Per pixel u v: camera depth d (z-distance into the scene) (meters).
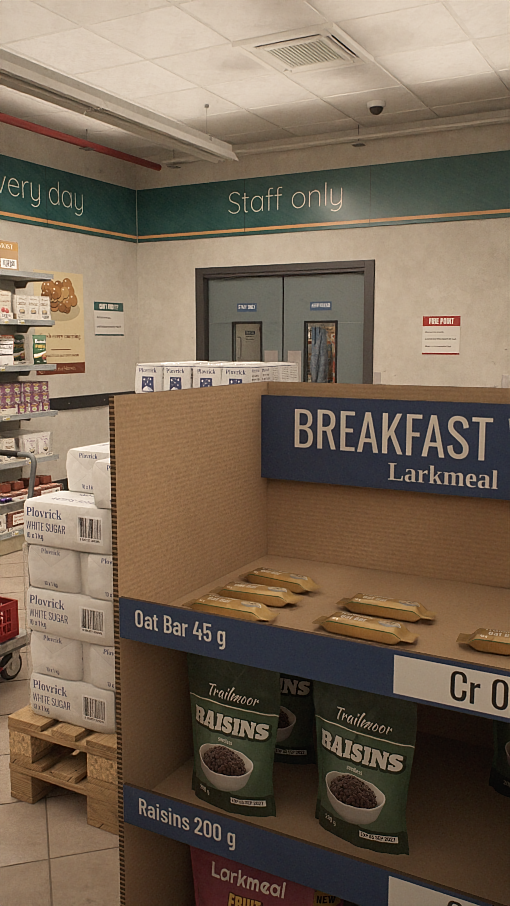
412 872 0.895
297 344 7.018
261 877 1.026
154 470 1.020
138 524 0.997
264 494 1.289
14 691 3.507
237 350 11.946
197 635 0.922
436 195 6.233
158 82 5.305
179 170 7.320
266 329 7.145
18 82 4.247
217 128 6.458
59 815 2.593
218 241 7.212
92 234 7.051
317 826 0.979
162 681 1.066
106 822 2.501
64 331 6.834
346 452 1.199
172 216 7.394
